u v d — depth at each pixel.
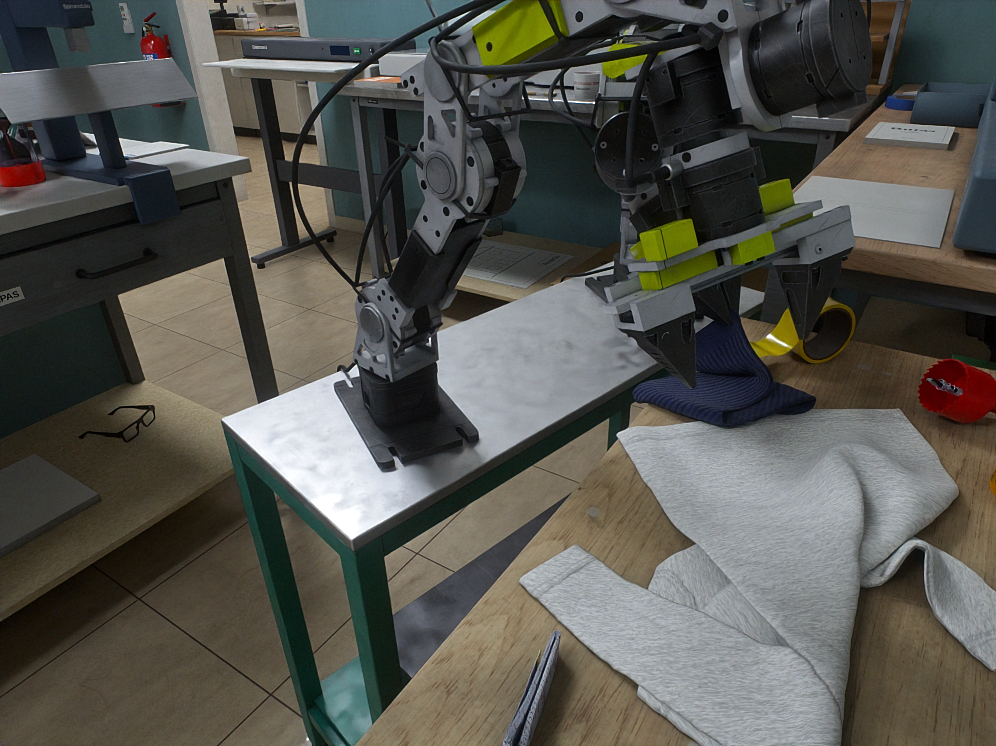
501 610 0.481
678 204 0.457
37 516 1.486
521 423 0.848
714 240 0.455
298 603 1.035
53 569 1.373
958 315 2.328
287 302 3.013
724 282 0.694
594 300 1.180
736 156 0.441
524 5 0.478
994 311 0.812
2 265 1.089
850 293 2.561
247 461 0.854
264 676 1.351
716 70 0.431
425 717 0.411
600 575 0.501
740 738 0.384
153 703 1.304
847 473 0.534
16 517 1.485
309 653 1.091
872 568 0.495
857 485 0.524
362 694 1.144
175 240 1.327
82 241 1.182
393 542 0.718
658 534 0.544
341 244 3.705
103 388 2.037
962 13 2.042
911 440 0.640
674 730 0.400
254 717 1.274
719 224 0.454
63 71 1.150
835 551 0.479
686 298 0.456
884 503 0.534
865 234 0.872
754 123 0.417
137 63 1.248
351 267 3.386
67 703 1.308
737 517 0.538
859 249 0.833
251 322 1.541
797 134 1.744
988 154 0.821
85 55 4.639
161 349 2.633
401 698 0.422
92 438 1.784
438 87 0.557
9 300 1.110
